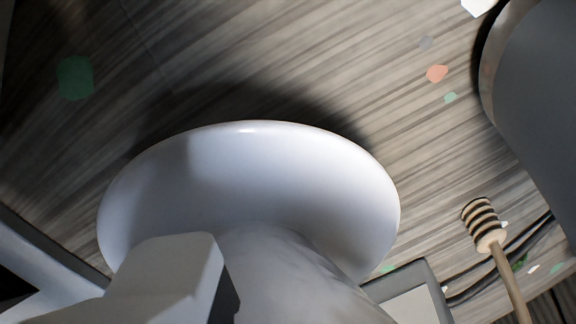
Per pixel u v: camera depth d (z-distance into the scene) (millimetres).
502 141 170
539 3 97
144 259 63
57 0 101
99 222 119
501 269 171
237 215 119
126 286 57
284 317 74
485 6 119
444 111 153
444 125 159
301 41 127
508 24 108
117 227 121
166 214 117
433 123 157
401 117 154
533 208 216
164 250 64
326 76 137
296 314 75
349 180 118
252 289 84
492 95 124
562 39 86
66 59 117
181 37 120
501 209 210
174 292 53
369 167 117
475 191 193
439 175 180
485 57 123
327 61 133
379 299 227
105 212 116
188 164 107
